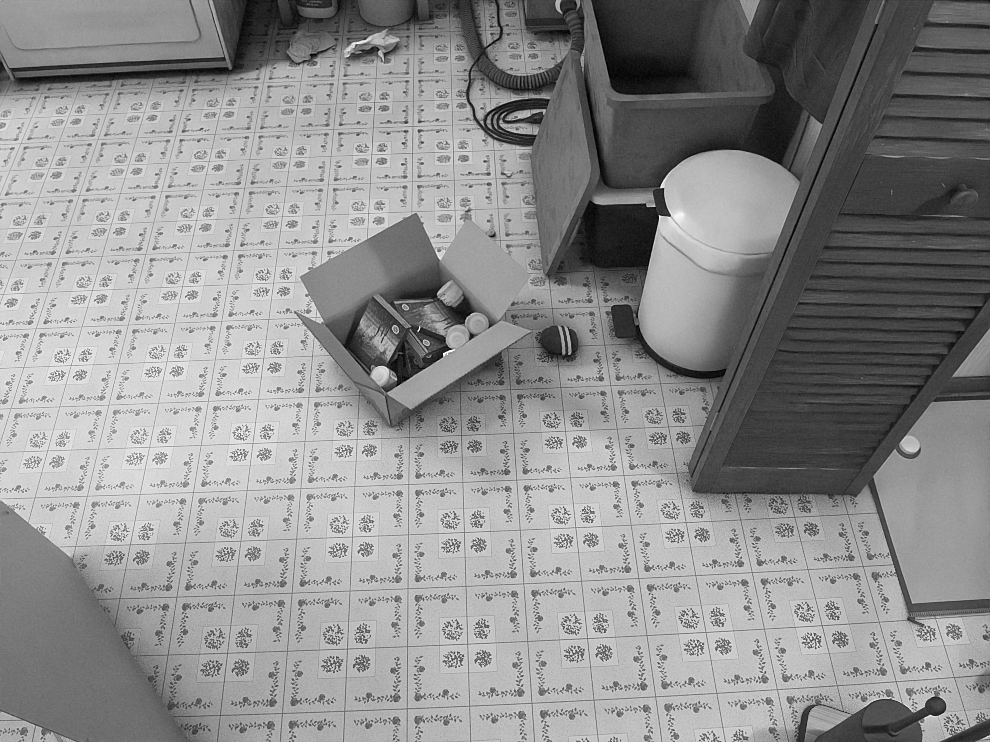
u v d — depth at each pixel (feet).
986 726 3.677
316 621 5.369
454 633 5.324
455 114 8.121
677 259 5.591
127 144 7.920
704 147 5.930
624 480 5.922
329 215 7.373
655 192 5.546
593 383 6.378
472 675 5.177
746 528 5.713
